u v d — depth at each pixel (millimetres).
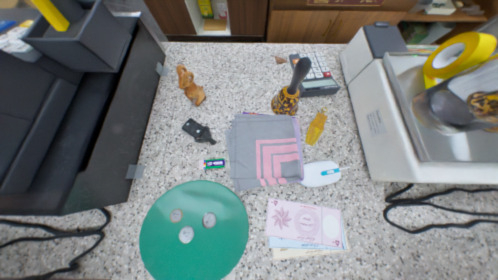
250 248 260
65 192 192
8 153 171
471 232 270
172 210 276
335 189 293
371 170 284
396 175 236
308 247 259
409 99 234
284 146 313
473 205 285
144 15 1780
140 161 309
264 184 281
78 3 197
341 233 266
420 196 290
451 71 213
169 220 271
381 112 264
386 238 266
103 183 237
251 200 285
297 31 1251
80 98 240
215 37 1627
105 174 240
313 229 267
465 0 1256
